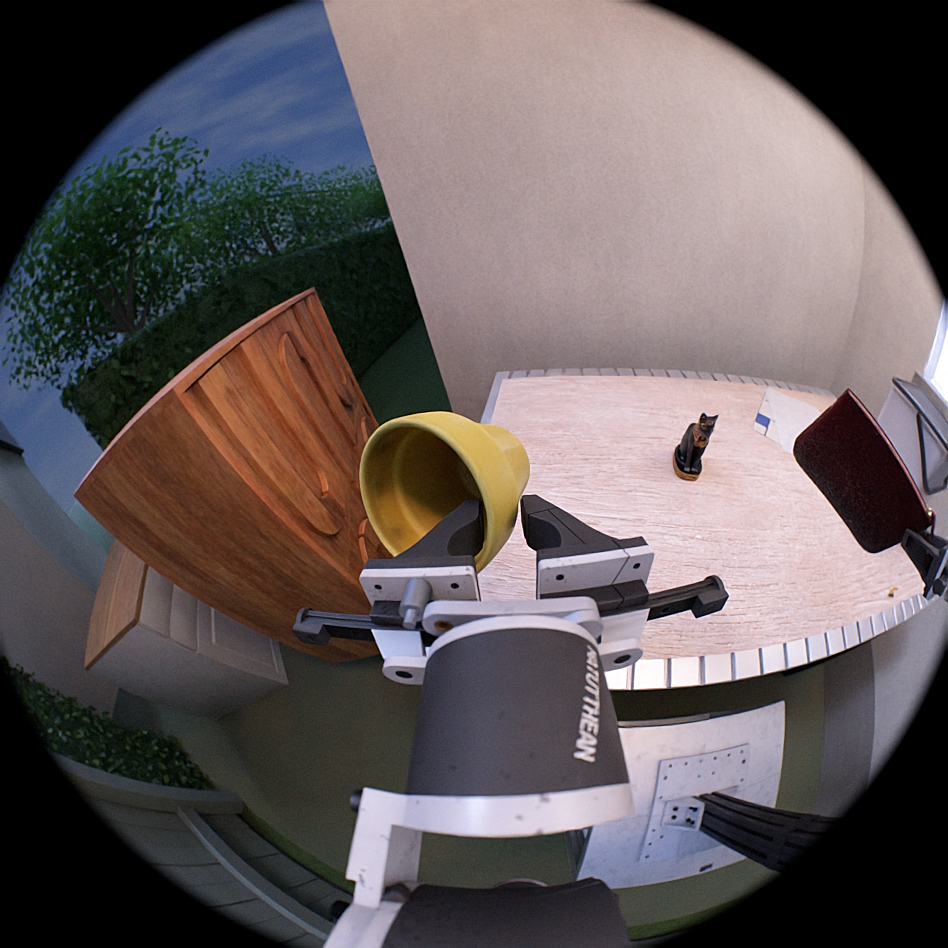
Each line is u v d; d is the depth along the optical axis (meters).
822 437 0.151
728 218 0.419
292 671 1.030
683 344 0.770
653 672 0.281
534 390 0.758
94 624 0.425
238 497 0.339
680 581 0.350
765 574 0.301
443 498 0.237
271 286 1.775
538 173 0.514
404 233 0.710
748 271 0.504
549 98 0.323
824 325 0.459
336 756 0.751
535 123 0.396
